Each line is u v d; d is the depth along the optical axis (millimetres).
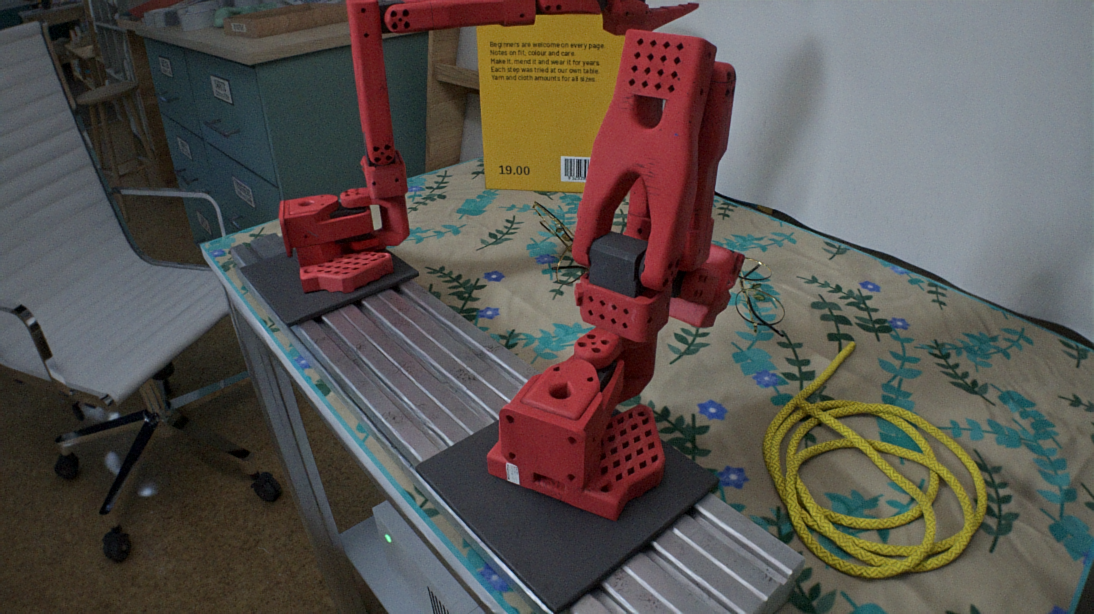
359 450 484
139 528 1394
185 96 1865
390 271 613
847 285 674
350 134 1542
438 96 1599
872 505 418
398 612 999
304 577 1308
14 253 1287
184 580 1280
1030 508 400
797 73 746
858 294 658
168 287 1465
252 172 1594
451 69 1511
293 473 959
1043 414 483
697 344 588
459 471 397
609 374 385
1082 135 514
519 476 381
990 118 582
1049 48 508
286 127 1419
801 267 709
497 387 477
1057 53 505
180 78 1844
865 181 720
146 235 2821
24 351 1255
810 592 363
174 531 1395
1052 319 601
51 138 1373
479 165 1002
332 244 600
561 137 859
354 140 1557
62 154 1403
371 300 585
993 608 337
